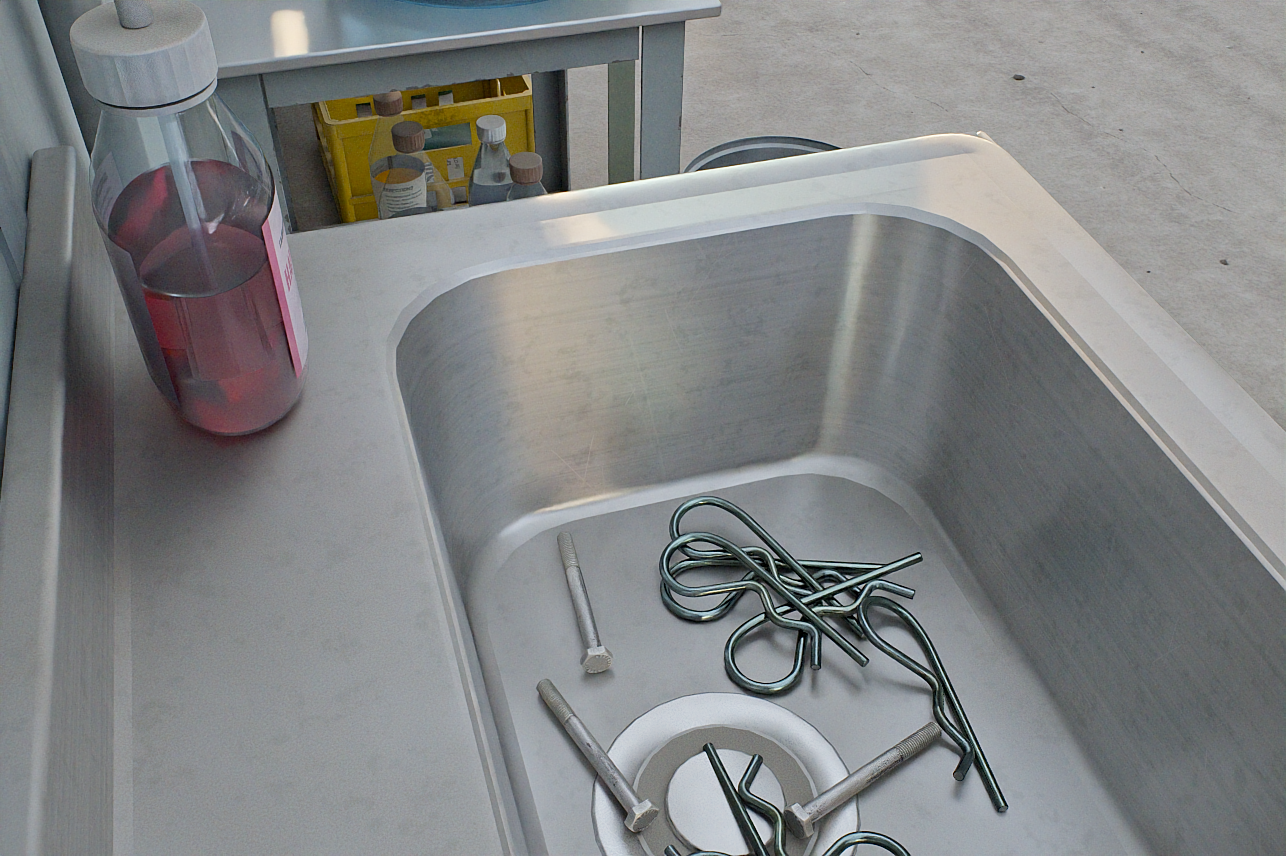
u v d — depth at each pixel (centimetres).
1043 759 43.7
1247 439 37.9
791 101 216.9
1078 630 43.3
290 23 98.5
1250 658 35.6
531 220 46.2
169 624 32.3
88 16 32.3
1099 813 42.2
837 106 215.8
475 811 28.5
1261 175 201.1
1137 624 40.2
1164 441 38.2
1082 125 212.1
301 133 206.7
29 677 25.4
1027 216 46.8
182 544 34.3
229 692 30.8
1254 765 36.0
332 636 32.1
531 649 46.9
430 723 30.2
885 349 50.7
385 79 100.2
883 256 48.4
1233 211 193.2
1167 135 210.0
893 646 45.6
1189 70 227.3
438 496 45.3
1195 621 37.6
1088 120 213.4
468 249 44.8
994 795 42.3
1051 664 45.1
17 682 25.3
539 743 43.9
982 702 45.4
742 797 41.8
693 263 46.7
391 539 34.6
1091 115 214.7
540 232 45.6
